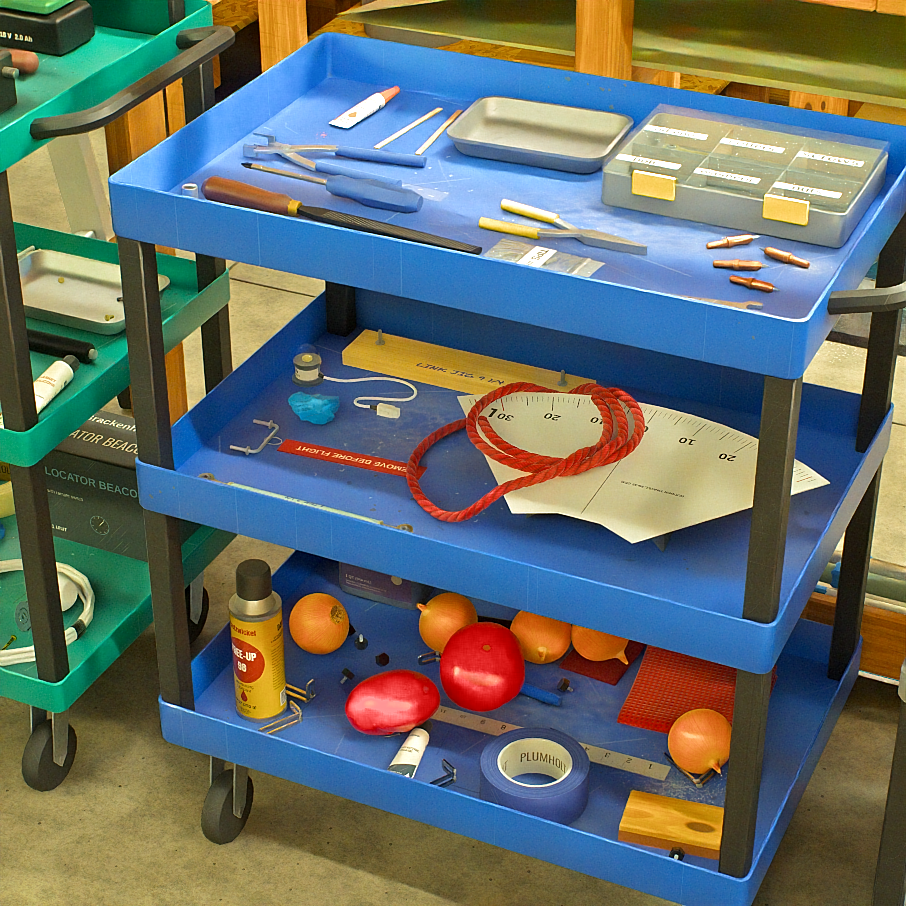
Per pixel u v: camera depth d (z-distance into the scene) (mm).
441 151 2143
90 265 2520
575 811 2184
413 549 2005
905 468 3104
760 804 2214
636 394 2341
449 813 2166
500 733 2315
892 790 1890
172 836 2403
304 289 3618
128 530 2595
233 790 2351
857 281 1862
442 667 2342
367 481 2182
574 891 2324
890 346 2154
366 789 2203
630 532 2005
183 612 2227
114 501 2580
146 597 2476
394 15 2486
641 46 2384
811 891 2324
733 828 2011
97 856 2374
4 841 2395
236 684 2323
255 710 2324
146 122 2591
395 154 2107
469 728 2324
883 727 2575
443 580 2008
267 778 2492
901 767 1873
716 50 2377
